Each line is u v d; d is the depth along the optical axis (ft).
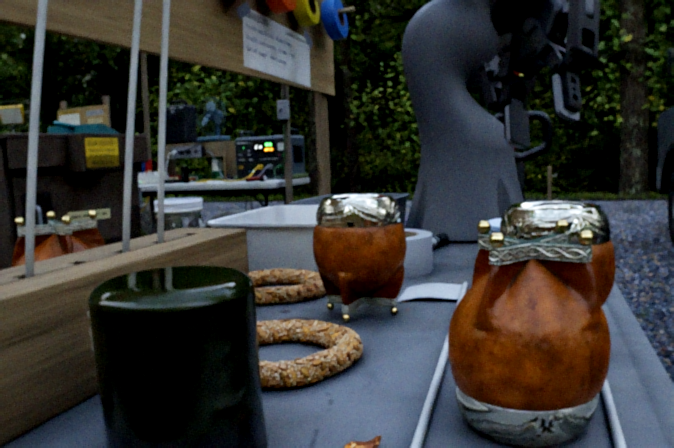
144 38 2.289
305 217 3.221
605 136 63.884
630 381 1.176
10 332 1.003
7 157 5.991
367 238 1.652
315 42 4.105
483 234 1.075
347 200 1.678
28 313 1.045
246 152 12.970
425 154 3.352
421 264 2.347
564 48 1.544
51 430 1.047
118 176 7.695
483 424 0.956
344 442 0.995
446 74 3.153
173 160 14.783
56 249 1.554
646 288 11.243
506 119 1.612
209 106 13.880
